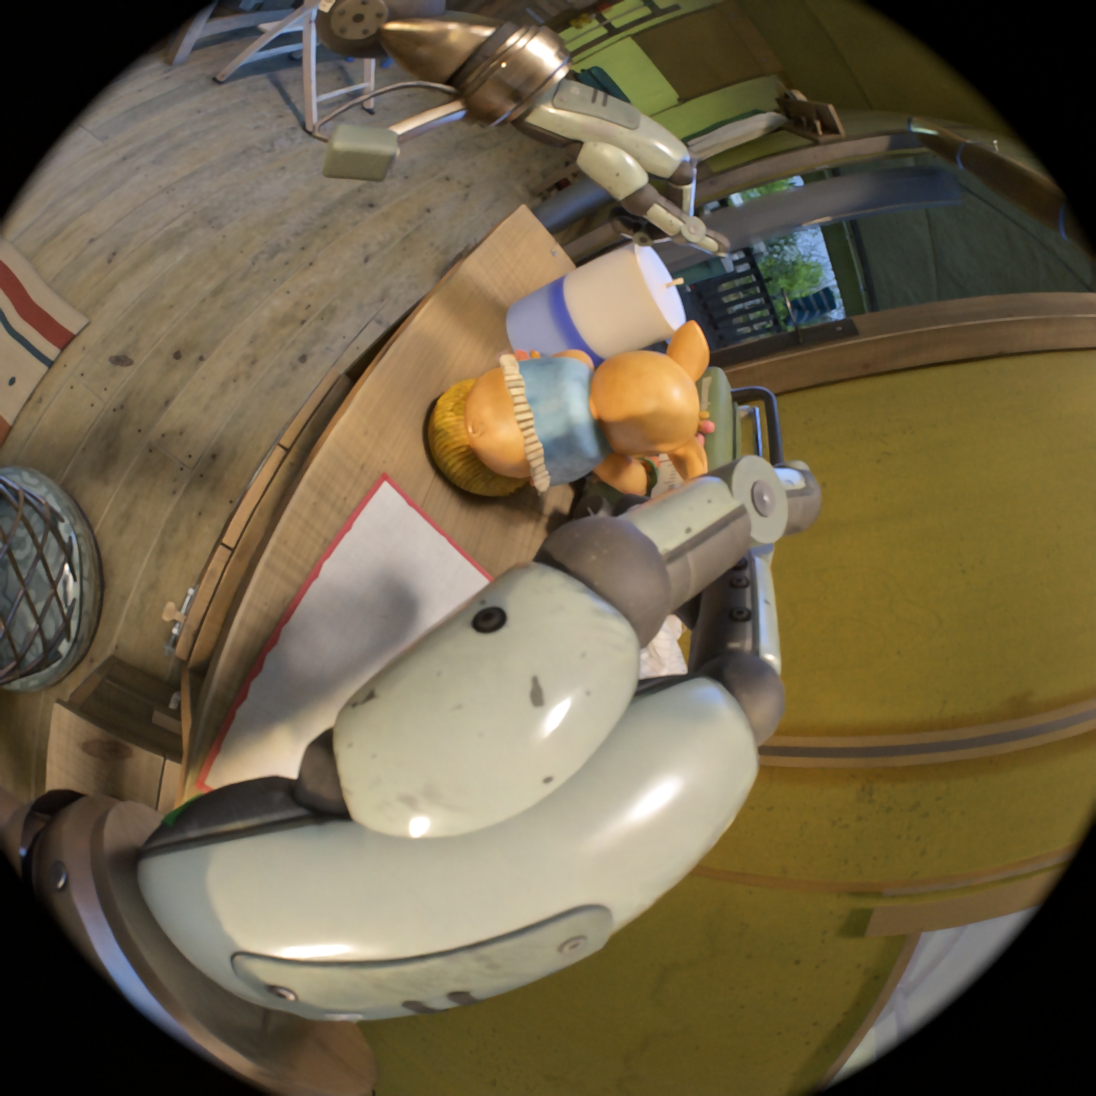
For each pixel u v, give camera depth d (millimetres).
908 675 306
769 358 529
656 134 117
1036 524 231
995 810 144
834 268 3104
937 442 379
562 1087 161
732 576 66
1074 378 180
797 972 181
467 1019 306
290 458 487
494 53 77
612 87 1706
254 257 726
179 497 621
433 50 71
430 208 1211
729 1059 124
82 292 361
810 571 451
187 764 105
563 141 124
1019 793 129
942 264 1607
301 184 798
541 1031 257
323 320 903
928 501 367
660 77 1731
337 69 777
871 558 399
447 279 242
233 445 724
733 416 306
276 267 781
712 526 51
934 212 1293
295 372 846
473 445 200
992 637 242
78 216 262
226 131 535
